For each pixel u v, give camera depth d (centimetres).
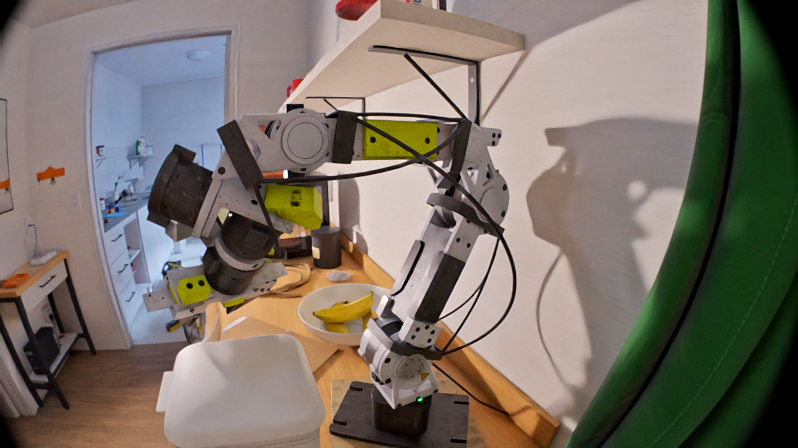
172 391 25.7
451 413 46.5
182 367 29.6
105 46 129.4
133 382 148.1
